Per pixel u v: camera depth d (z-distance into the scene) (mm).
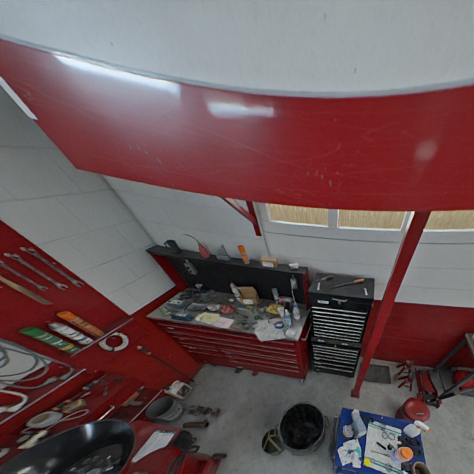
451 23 428
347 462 1337
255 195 674
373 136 527
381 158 551
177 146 635
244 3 456
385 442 1421
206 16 477
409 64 457
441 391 2753
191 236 1848
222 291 2392
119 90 589
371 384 2813
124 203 1929
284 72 493
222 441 2302
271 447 2248
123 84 579
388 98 487
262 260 1825
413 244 989
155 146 650
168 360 2473
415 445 1406
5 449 1516
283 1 444
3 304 1442
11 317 1470
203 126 588
